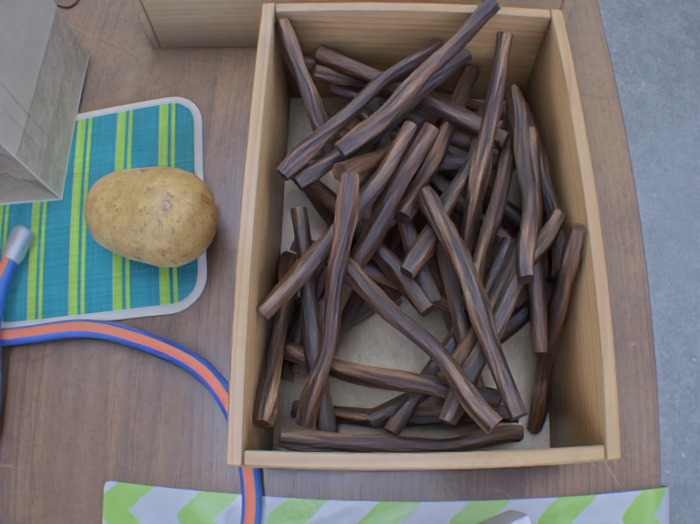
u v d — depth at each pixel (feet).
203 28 1.682
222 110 1.692
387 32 1.412
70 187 1.613
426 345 1.126
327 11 1.344
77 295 1.509
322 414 1.215
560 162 1.328
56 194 1.568
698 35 4.654
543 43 1.419
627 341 1.460
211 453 1.386
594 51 1.756
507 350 1.437
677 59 4.557
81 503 1.340
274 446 1.370
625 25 4.666
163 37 1.721
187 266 1.532
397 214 1.289
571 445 1.209
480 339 1.128
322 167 1.306
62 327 1.439
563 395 1.285
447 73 1.361
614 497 1.317
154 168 1.408
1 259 1.544
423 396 1.250
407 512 1.335
